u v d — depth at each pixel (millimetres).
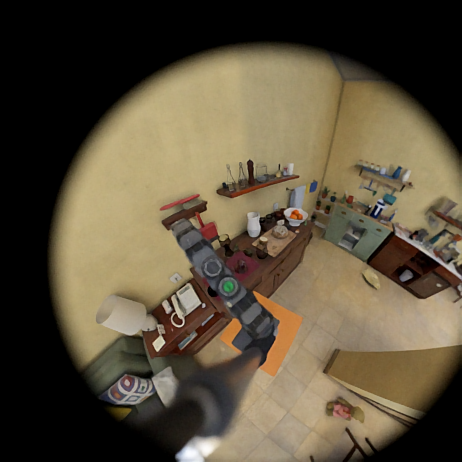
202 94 279
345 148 1303
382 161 1080
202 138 429
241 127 519
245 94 383
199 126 379
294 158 1042
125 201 335
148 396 450
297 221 1069
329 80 569
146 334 578
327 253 2100
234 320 578
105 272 365
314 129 950
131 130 207
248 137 595
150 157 322
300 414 700
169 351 614
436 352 229
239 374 85
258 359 221
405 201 1149
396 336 1070
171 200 510
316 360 1048
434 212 842
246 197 920
